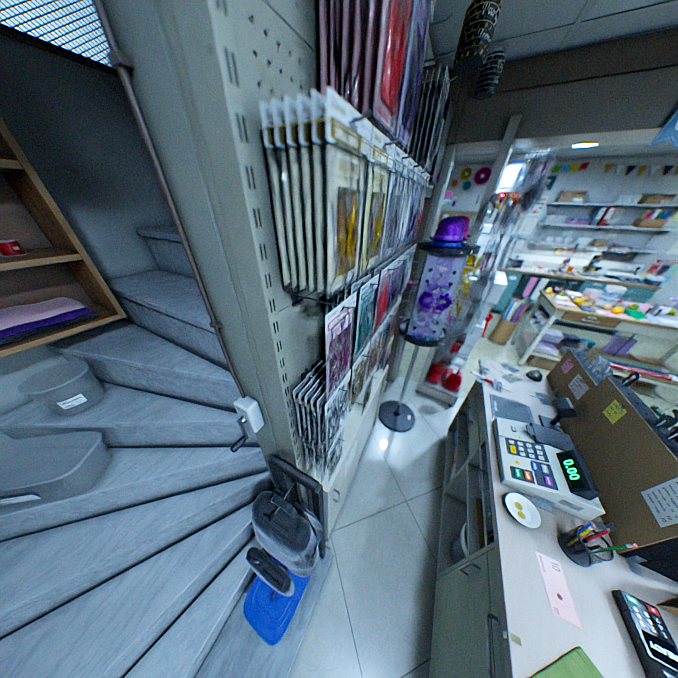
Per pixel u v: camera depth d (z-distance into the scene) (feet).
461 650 2.540
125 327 3.305
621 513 2.326
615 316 7.223
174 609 2.859
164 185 1.112
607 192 10.658
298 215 1.049
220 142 0.899
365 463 5.799
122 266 3.345
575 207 11.382
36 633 2.456
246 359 1.734
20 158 1.926
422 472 5.632
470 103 3.997
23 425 2.590
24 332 2.300
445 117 3.072
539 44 3.221
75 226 2.824
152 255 3.634
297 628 3.261
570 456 2.679
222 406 2.873
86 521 2.823
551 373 4.449
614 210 10.368
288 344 1.655
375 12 0.949
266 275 1.225
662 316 7.295
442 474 5.600
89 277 2.639
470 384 8.435
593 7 2.607
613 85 3.258
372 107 1.157
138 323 3.334
